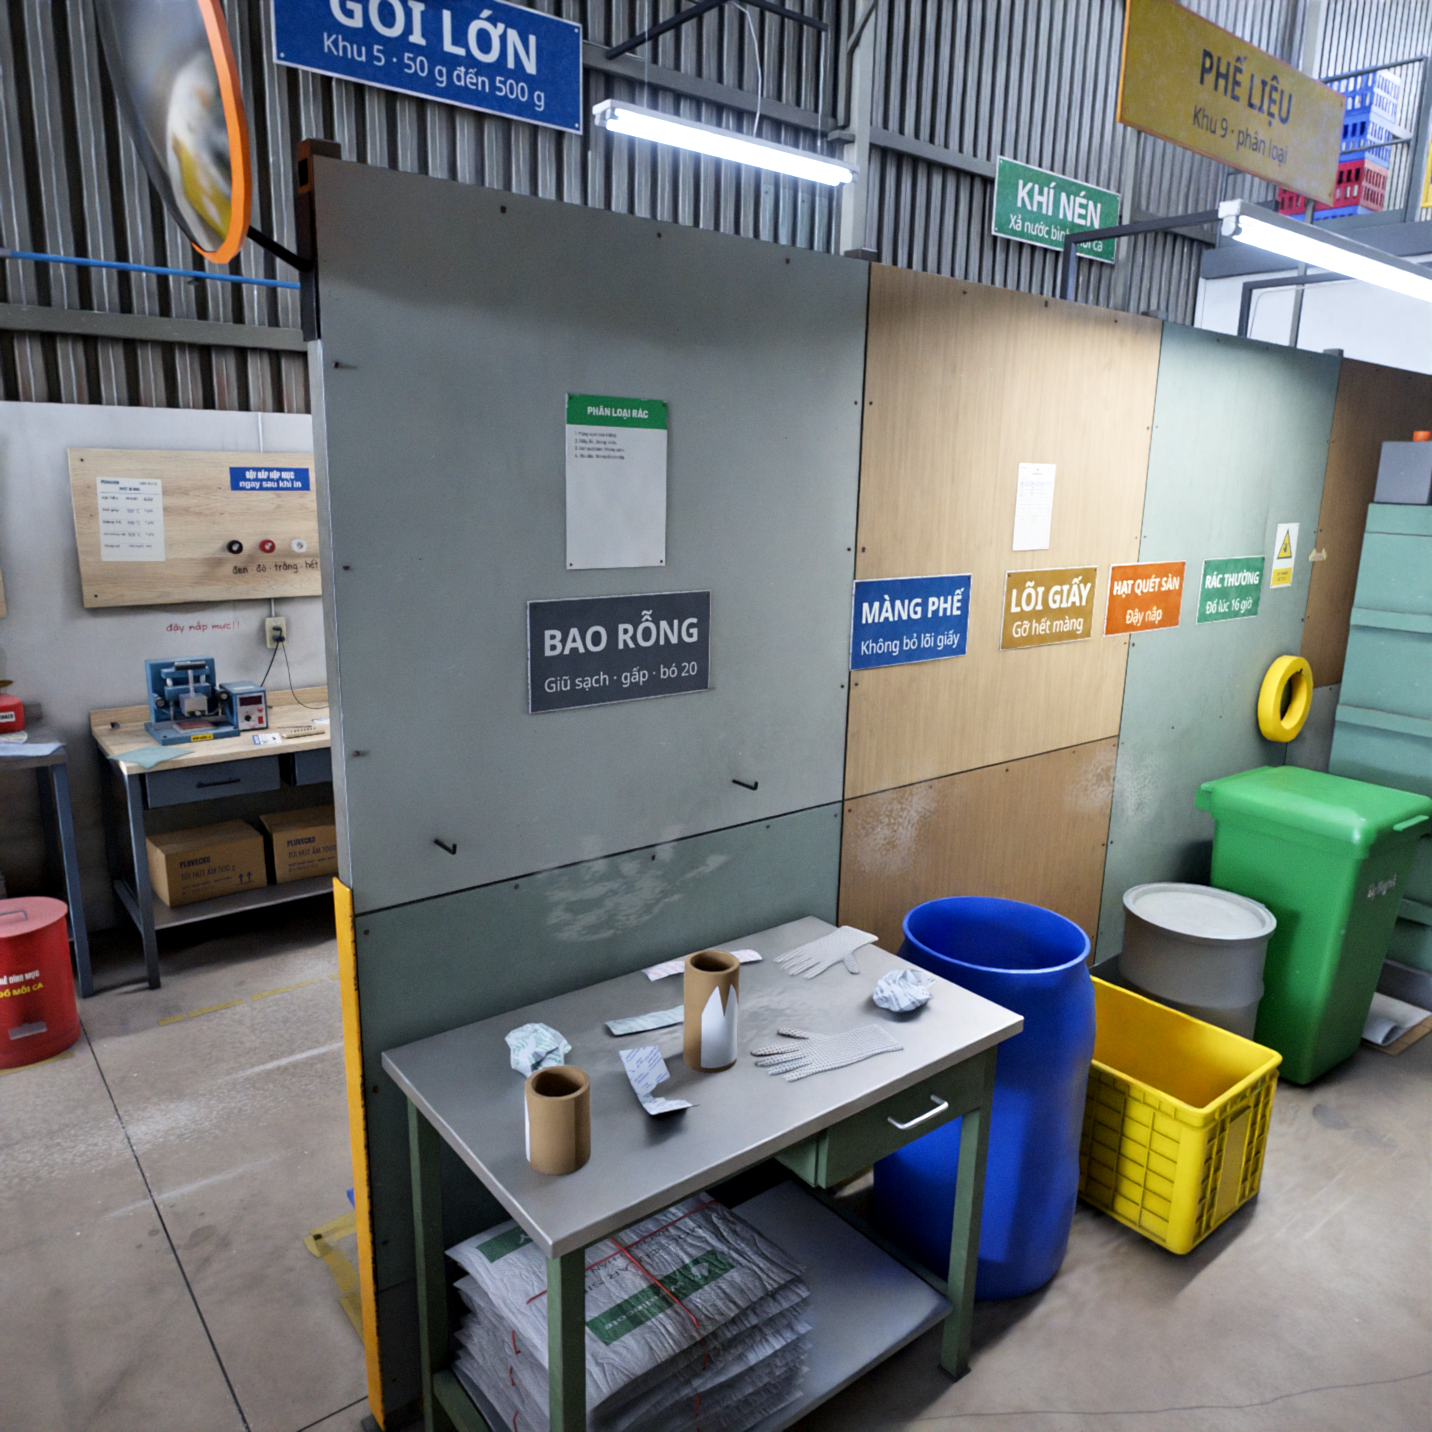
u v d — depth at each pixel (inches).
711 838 87.43
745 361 80.42
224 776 144.67
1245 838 127.05
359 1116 72.77
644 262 73.51
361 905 69.63
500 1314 71.73
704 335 77.70
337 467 63.40
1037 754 114.33
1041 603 109.06
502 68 175.90
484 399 68.27
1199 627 130.30
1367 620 147.30
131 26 51.50
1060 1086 88.97
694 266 76.06
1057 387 104.25
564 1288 57.38
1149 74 105.28
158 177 57.67
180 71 50.40
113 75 56.20
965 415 96.76
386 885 70.46
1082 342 105.36
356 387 63.20
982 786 108.98
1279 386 131.43
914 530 95.46
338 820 69.13
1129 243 109.02
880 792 99.44
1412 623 142.97
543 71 180.29
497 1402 73.61
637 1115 65.61
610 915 82.49
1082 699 117.32
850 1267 87.75
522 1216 56.98
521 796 75.56
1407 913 147.79
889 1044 74.01
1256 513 133.82
